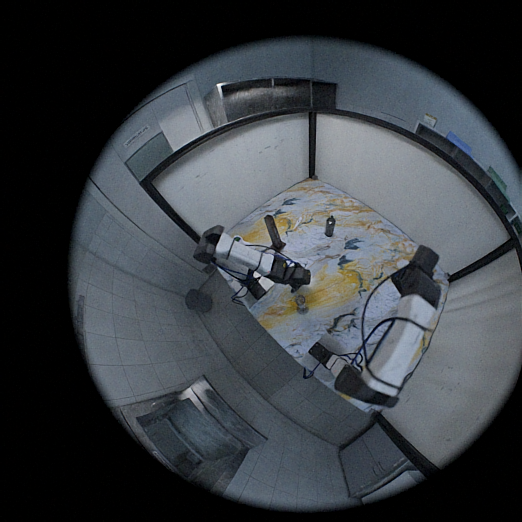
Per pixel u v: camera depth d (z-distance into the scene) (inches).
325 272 29.09
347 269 29.27
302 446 26.58
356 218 34.71
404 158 18.35
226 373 42.87
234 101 16.81
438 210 20.52
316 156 34.36
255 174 27.94
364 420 39.04
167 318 35.44
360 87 16.27
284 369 51.39
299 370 51.23
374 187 30.48
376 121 14.57
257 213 35.99
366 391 6.00
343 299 26.94
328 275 28.84
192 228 24.47
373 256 30.38
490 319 8.65
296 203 37.00
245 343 55.46
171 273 44.26
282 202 37.34
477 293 14.68
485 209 9.82
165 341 27.26
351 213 35.40
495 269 10.76
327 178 39.20
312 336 24.47
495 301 8.77
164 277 41.61
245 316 60.13
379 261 29.89
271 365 51.99
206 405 16.97
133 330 16.77
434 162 13.86
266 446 19.95
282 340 24.23
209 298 60.63
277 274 17.15
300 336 24.50
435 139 17.25
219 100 10.79
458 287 22.34
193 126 16.17
